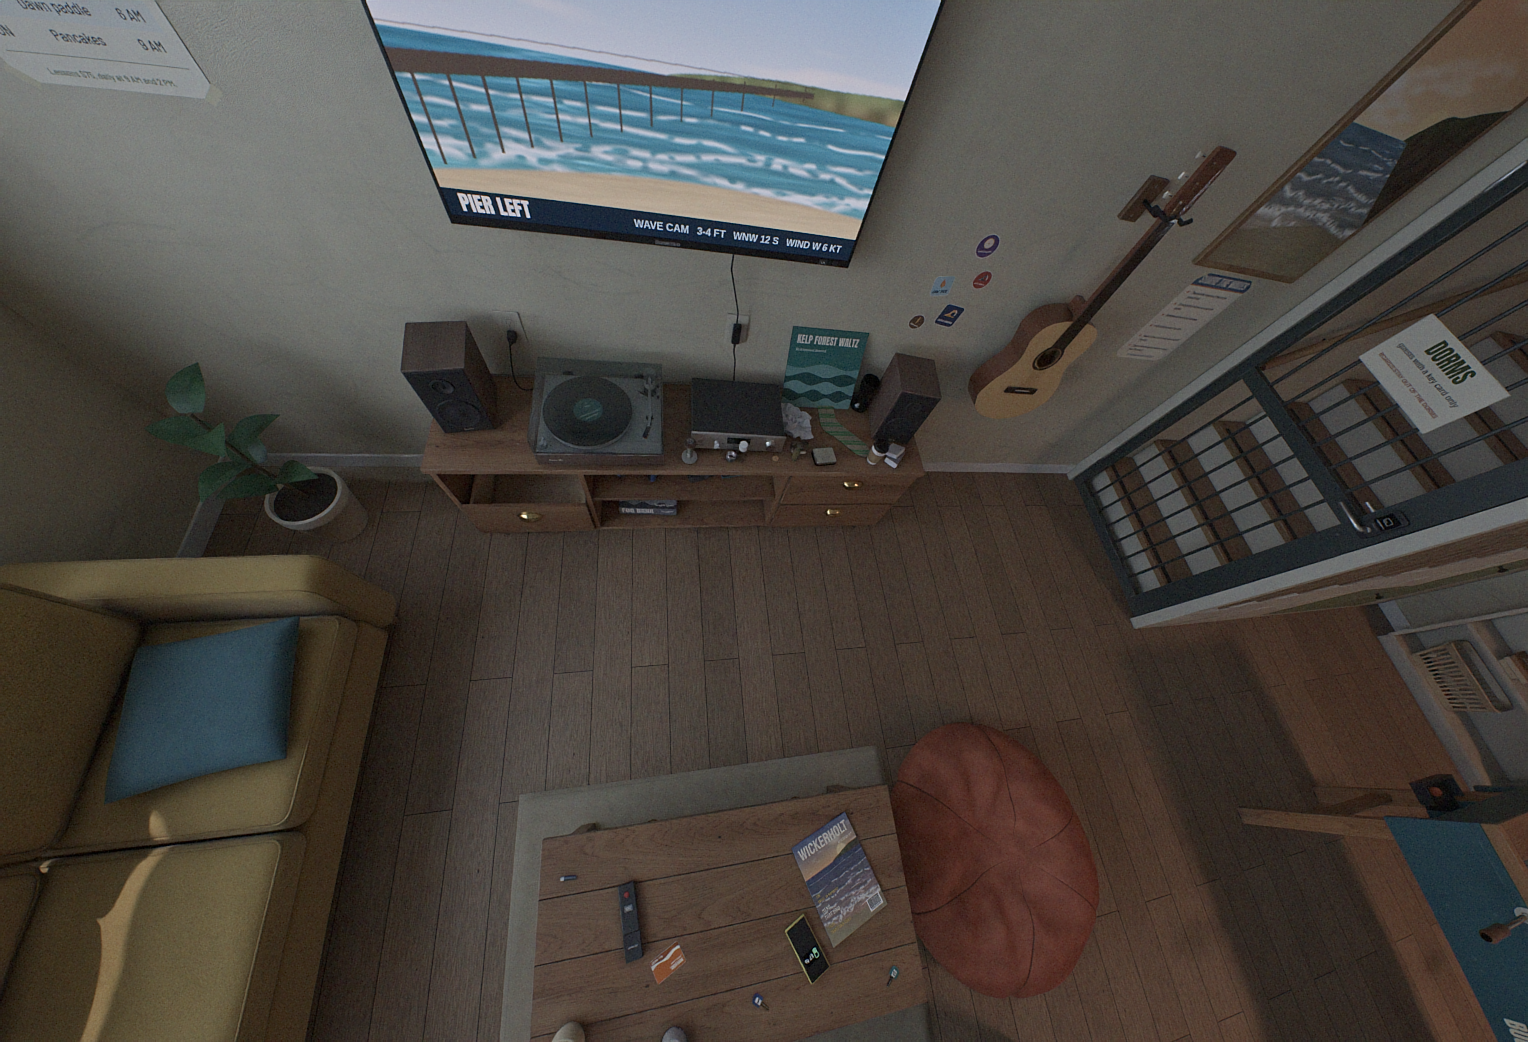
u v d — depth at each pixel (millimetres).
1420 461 1492
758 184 1105
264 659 1195
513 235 1218
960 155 1170
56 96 839
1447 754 2579
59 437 1295
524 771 1649
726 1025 1138
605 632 1914
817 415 1845
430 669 1724
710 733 1832
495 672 1766
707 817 1326
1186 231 1437
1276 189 1314
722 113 967
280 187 1042
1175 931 1863
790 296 1502
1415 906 2127
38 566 1132
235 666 1167
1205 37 990
